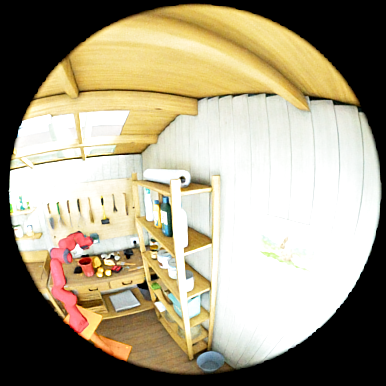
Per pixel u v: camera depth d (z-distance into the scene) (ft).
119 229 6.131
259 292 2.210
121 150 5.541
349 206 1.129
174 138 3.976
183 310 2.735
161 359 3.253
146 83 1.988
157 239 3.168
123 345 3.578
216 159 2.827
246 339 2.417
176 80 1.855
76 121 2.517
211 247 3.218
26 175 3.657
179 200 2.407
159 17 0.443
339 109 1.050
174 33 0.477
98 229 5.633
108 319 4.847
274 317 1.909
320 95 1.168
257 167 2.153
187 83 1.984
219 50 0.621
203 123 2.988
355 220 1.058
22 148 2.464
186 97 2.891
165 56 1.073
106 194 5.718
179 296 2.705
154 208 3.722
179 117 3.680
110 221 5.897
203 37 0.571
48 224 4.367
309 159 1.510
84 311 3.026
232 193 2.609
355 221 1.057
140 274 4.954
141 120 3.652
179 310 3.345
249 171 2.278
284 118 1.679
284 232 1.863
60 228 4.692
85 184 5.205
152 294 5.011
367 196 0.927
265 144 1.989
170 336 4.508
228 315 2.918
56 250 2.737
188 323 2.879
